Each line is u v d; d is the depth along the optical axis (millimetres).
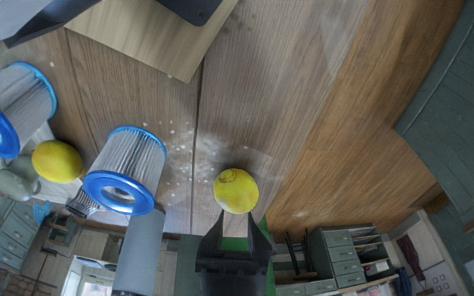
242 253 205
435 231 2227
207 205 443
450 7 726
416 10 777
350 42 214
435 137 983
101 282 2139
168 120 285
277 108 279
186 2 166
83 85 236
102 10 167
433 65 981
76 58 209
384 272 2149
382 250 2299
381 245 2342
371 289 2004
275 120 293
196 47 206
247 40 215
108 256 2317
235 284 185
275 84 254
